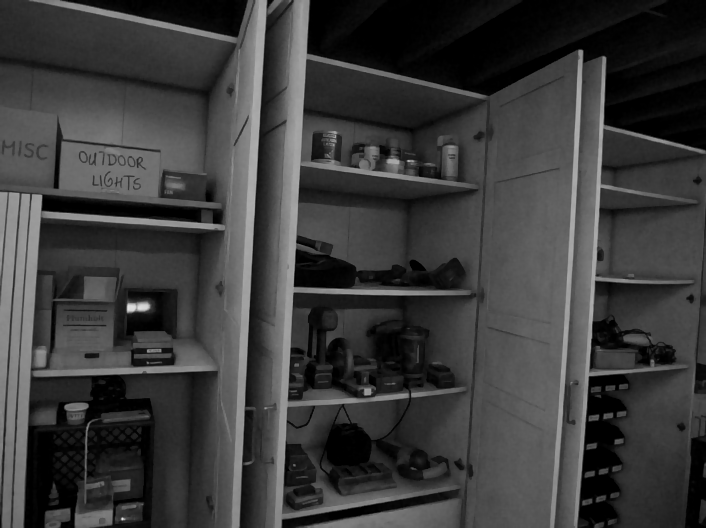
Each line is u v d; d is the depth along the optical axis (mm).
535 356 1652
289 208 1146
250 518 1316
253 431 1148
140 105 1987
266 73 1357
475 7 1929
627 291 3035
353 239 2400
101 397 1611
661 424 2794
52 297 1548
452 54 2632
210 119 2006
